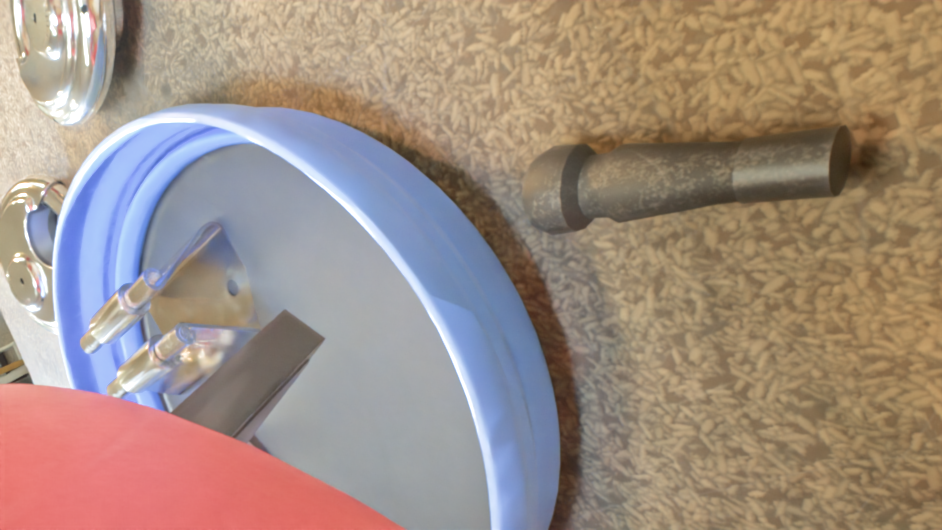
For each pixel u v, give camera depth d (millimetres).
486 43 154
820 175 112
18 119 328
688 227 138
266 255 226
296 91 199
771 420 139
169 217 262
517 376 158
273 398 58
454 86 163
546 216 142
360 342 209
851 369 126
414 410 203
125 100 261
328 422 231
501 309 164
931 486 124
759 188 118
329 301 212
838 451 132
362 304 203
